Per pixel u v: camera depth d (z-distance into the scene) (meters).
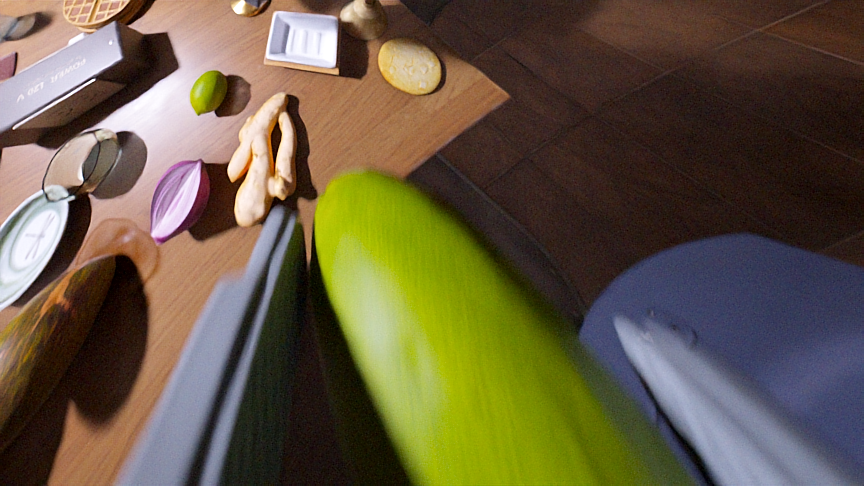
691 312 0.243
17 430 0.254
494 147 1.018
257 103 0.389
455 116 0.335
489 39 1.206
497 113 1.066
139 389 0.288
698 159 0.960
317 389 0.852
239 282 0.061
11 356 0.256
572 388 0.051
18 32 0.564
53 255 0.336
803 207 0.910
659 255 0.279
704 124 0.997
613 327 0.255
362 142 0.338
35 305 0.278
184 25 0.490
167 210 0.311
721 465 0.052
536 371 0.051
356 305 0.059
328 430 0.826
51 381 0.264
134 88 0.443
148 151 0.387
